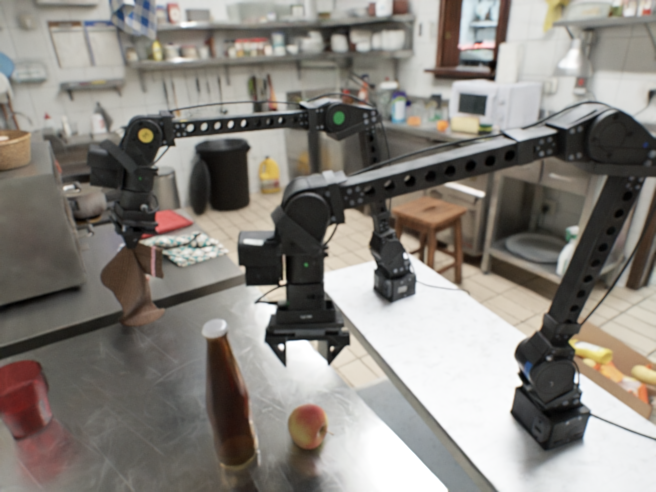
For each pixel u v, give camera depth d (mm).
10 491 588
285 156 4613
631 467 726
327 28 4355
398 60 3743
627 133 540
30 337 911
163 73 3717
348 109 940
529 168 2301
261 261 568
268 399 725
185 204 4215
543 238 2732
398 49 3507
